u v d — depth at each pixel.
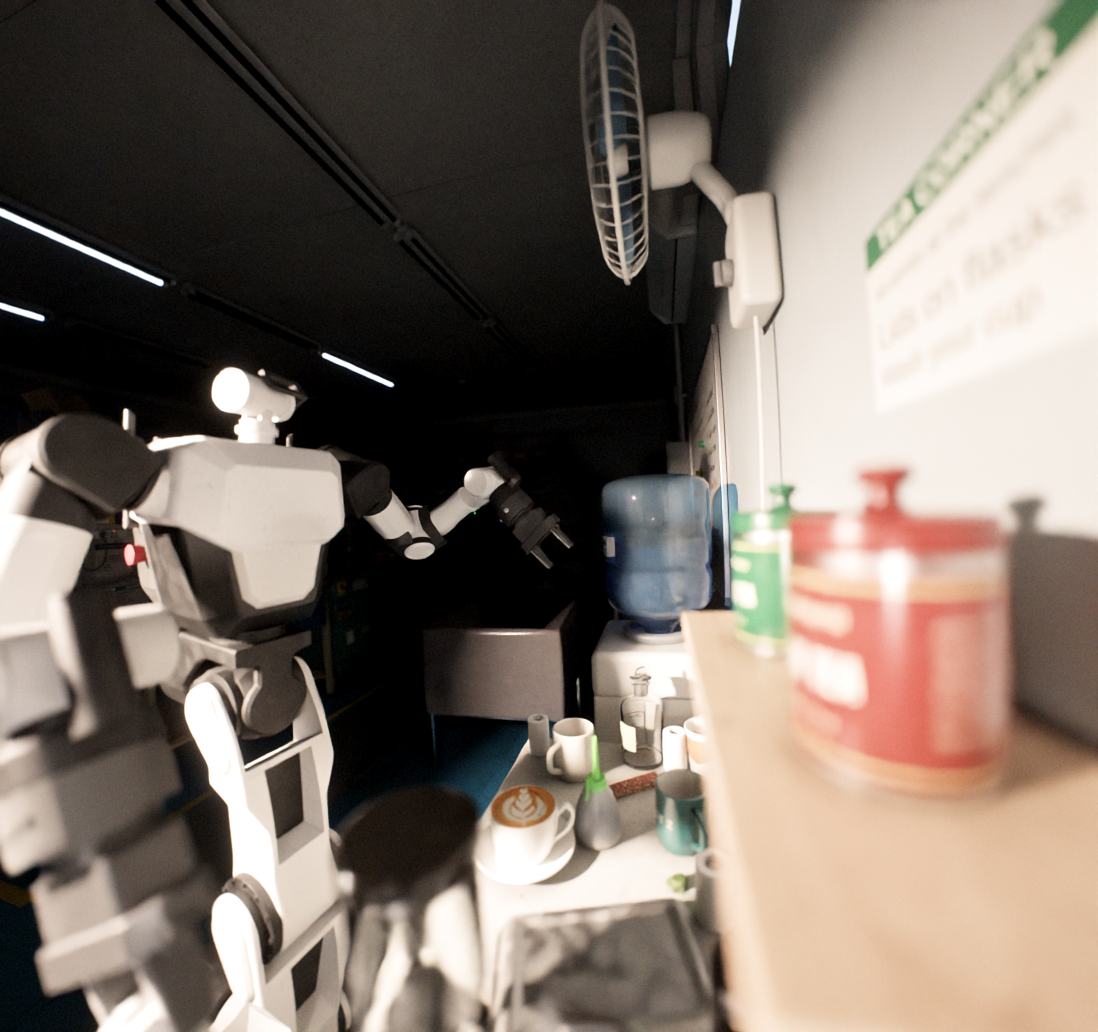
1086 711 0.171
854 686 0.158
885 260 0.315
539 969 0.413
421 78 1.536
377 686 3.103
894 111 0.288
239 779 0.589
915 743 0.145
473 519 6.649
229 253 2.509
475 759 2.128
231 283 2.840
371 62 1.460
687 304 2.080
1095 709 0.167
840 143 0.375
